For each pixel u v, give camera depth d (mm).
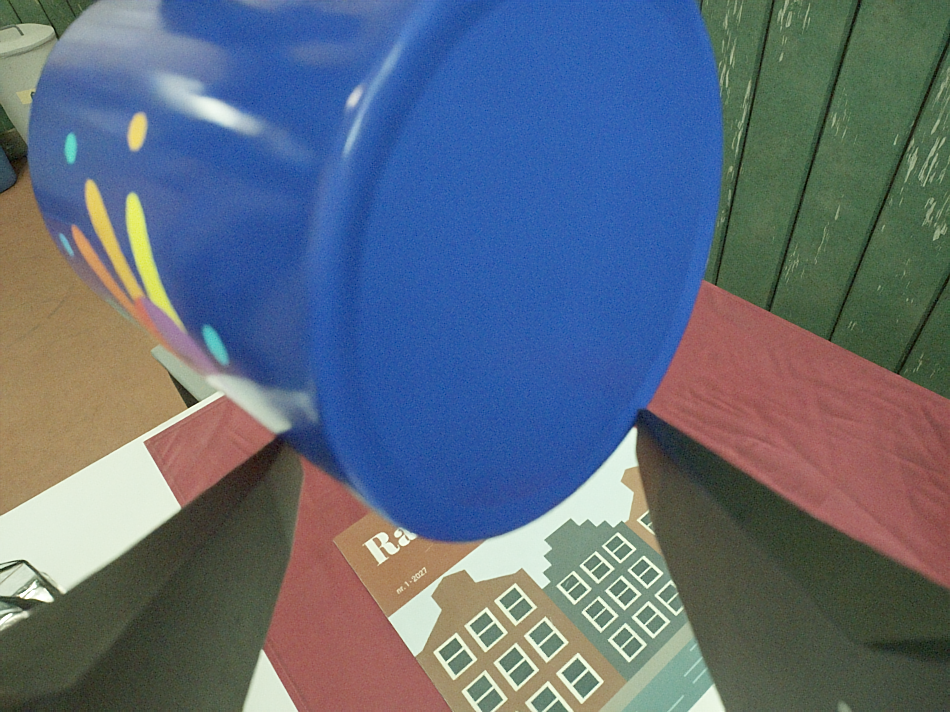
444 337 73
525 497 97
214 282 72
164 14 92
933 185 709
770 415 454
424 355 72
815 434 439
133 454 493
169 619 75
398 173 61
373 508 73
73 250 116
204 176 71
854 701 61
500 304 79
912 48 658
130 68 91
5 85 2348
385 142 58
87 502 465
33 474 1466
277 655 371
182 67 80
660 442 100
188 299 79
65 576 424
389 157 60
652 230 99
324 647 371
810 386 469
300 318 60
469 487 86
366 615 382
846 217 804
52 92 110
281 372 66
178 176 76
